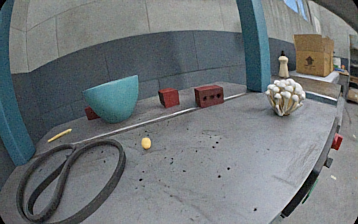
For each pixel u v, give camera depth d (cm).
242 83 84.5
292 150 15.3
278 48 92.7
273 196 10.2
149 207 12.2
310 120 20.5
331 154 76.3
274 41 88.3
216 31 66.5
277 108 23.8
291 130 19.7
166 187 14.8
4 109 13.6
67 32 39.1
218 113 33.1
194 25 61.0
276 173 12.8
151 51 57.6
